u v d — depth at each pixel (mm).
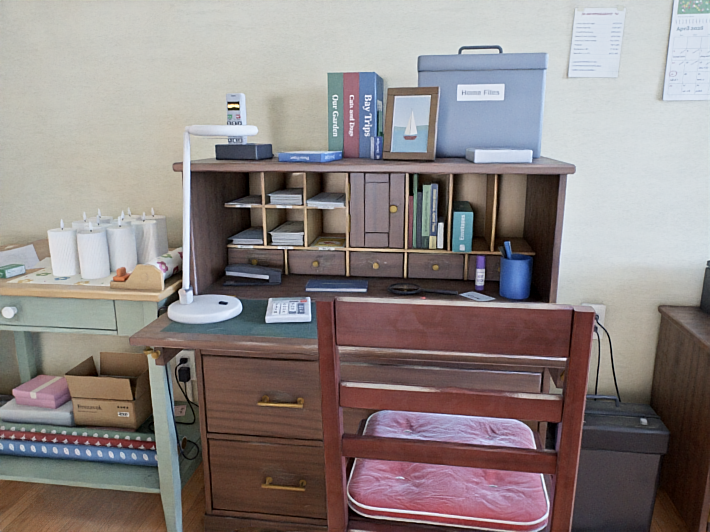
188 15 1824
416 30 1738
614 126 1722
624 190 1760
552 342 846
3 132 2008
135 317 1474
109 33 1874
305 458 1557
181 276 1594
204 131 1172
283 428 1545
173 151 1936
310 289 1514
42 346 2192
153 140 1937
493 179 1571
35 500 1839
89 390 1851
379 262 1640
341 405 950
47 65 1929
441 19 1721
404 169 1313
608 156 1744
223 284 1565
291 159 1391
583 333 828
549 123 1746
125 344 2138
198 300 1358
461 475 1129
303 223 1811
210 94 1873
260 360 1507
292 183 1859
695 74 1656
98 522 1735
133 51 1876
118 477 1638
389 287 1517
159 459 1556
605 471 1611
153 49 1865
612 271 1822
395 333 887
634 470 1598
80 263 1570
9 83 1963
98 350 2160
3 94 1975
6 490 1891
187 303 1331
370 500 1069
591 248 1815
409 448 959
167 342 1179
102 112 1940
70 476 1643
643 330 1852
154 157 1951
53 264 1601
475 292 1495
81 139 1973
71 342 2169
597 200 1779
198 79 1867
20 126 1994
